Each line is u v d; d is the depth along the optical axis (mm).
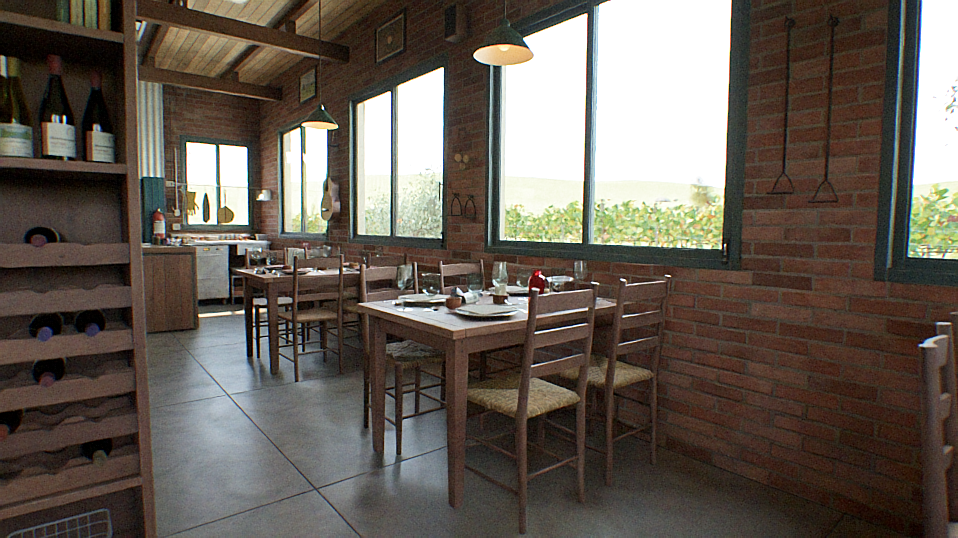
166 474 2229
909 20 1780
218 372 3810
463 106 3760
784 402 2129
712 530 1862
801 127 2039
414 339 2196
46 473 1315
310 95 6010
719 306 2336
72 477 1352
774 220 2134
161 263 5108
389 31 4527
